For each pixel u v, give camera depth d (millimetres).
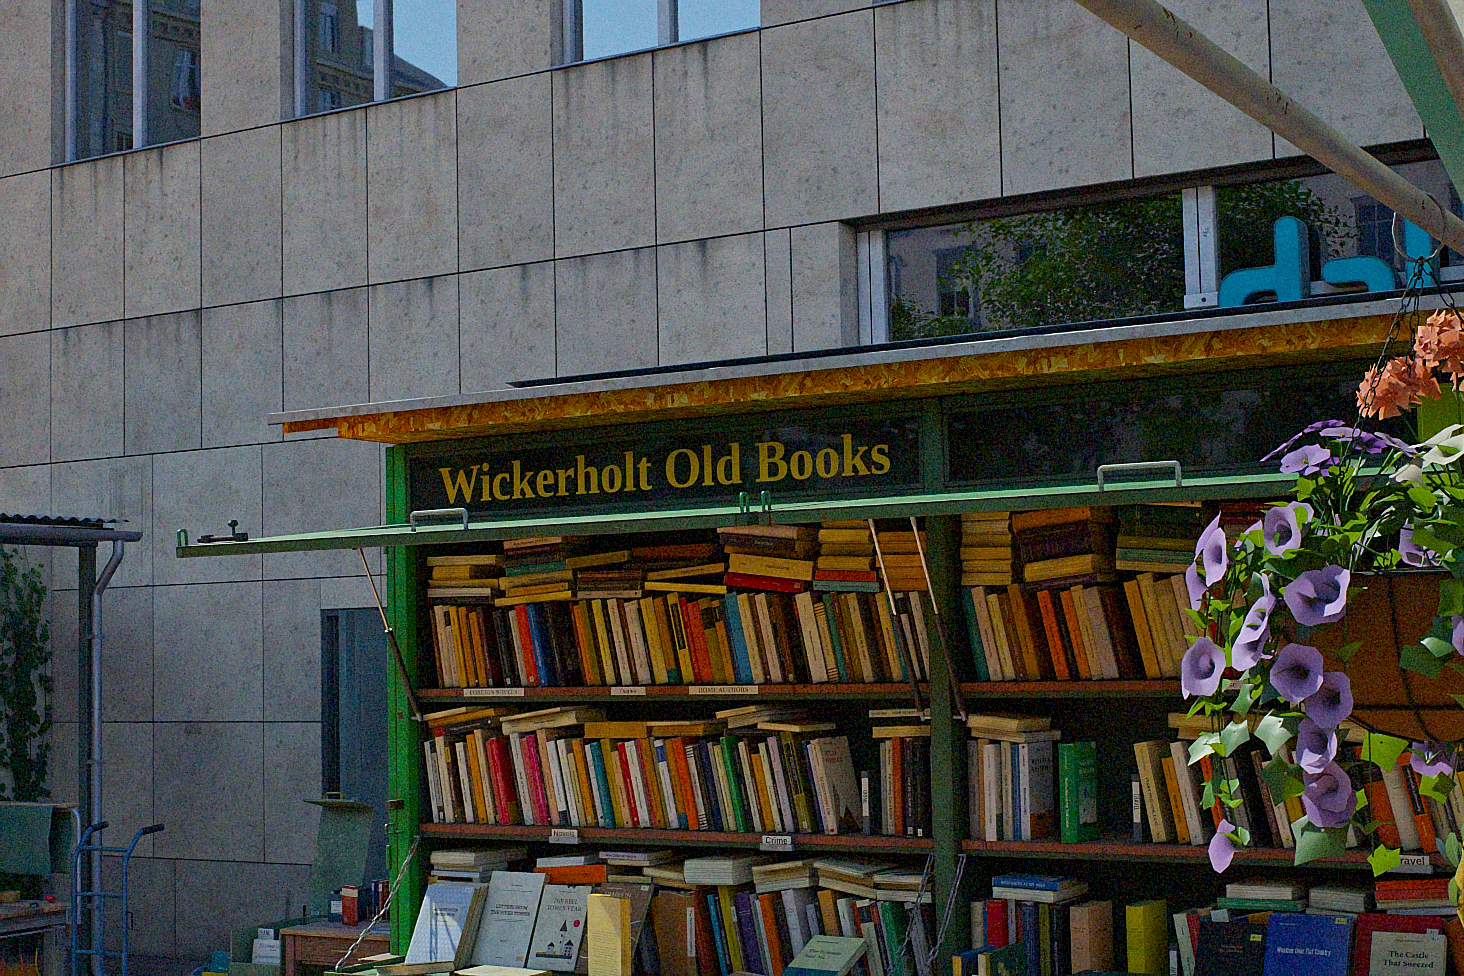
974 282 11138
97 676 11940
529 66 12295
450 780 5469
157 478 13687
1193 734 4469
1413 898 4223
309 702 12924
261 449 13233
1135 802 4512
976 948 4510
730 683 5036
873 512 3909
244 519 13276
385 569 12666
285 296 13196
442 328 12532
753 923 4992
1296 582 1671
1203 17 10202
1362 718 1768
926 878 4664
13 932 13676
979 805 4704
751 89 11506
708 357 11564
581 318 12016
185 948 13356
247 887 13111
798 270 11298
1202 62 1312
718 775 5055
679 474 5089
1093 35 10492
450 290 12515
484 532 4371
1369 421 4247
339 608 12840
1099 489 3691
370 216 12864
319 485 12968
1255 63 10058
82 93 14476
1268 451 4350
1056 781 4899
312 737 12897
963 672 4750
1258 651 1689
